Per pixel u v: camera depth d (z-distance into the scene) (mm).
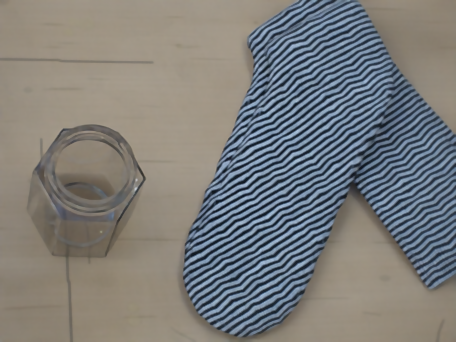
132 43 1000
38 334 896
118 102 978
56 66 979
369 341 944
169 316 920
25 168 942
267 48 989
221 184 957
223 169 965
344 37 1001
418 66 1046
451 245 970
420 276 967
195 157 973
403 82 1014
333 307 948
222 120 990
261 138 973
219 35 1019
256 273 929
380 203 974
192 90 995
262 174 961
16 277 908
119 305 916
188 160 971
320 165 972
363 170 980
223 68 1008
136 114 977
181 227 949
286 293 928
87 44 992
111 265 926
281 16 1018
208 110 991
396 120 1000
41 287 909
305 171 969
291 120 980
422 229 970
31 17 991
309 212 957
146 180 958
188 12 1021
